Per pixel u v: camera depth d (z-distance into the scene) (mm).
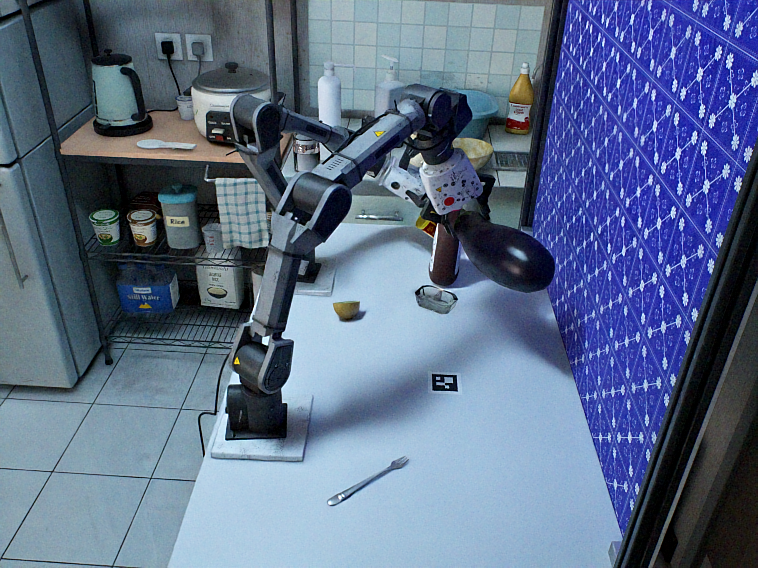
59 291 2211
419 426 1197
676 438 788
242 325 1099
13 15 1947
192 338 2654
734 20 738
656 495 840
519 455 1146
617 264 1088
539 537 1012
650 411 928
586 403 1226
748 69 704
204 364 2526
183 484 2060
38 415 2286
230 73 2106
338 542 996
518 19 2179
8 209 1976
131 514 1965
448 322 1456
